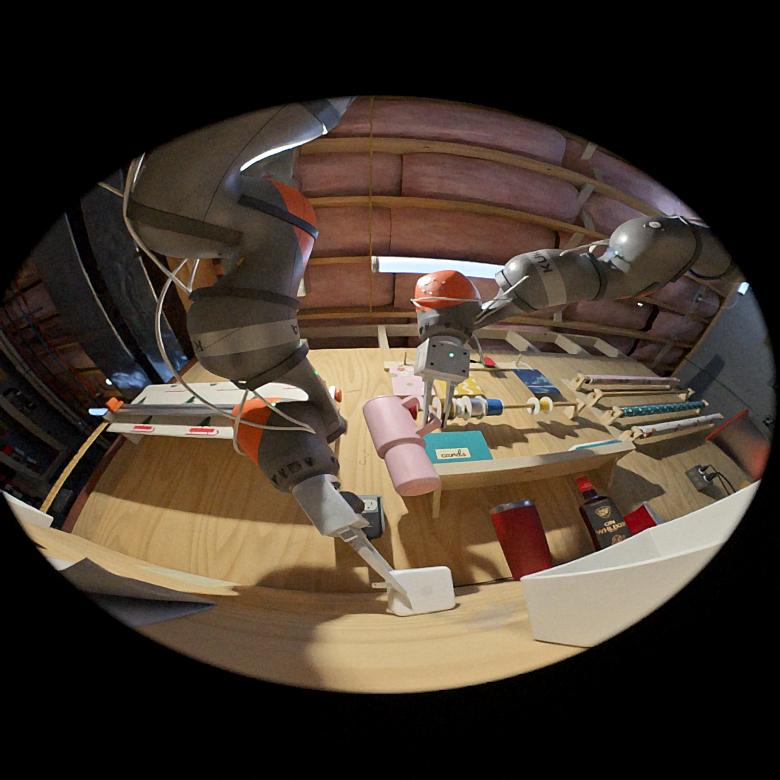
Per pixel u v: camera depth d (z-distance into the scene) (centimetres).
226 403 58.5
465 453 50.5
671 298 116.0
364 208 97.2
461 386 82.0
